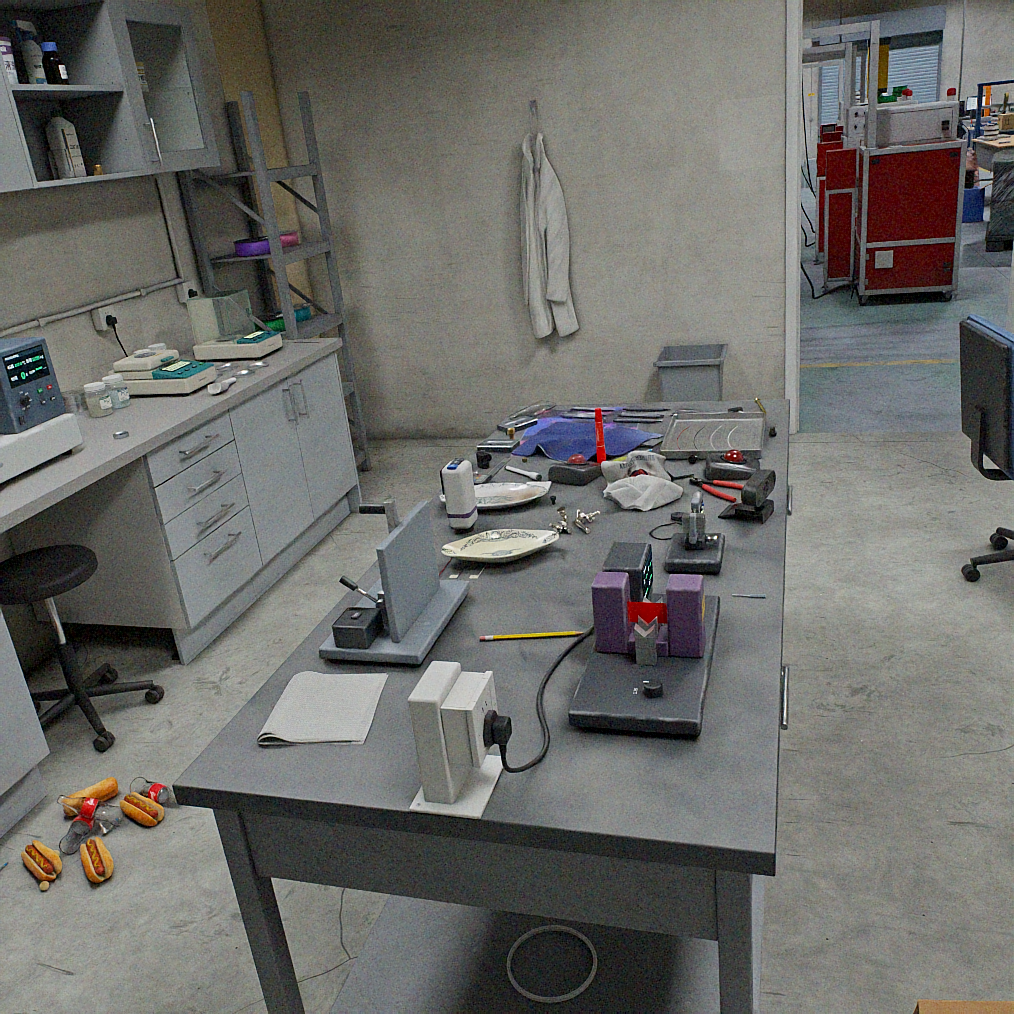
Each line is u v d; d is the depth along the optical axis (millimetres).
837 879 2113
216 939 2145
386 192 5052
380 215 5110
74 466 2784
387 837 1272
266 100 4922
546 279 4884
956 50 22446
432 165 4928
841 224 8085
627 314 4942
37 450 2754
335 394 4268
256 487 3650
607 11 4422
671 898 1175
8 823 2592
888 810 2297
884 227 7359
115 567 3251
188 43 3755
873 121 7135
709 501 2021
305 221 5244
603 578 1405
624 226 4775
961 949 1909
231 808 1280
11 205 3333
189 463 3246
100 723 2900
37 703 3138
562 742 1290
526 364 5204
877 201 7303
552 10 4486
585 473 2185
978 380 3066
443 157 4896
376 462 5236
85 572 2841
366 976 1735
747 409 2595
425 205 5020
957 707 2643
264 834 1338
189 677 3257
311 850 1323
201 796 1288
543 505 2101
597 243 4845
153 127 3491
